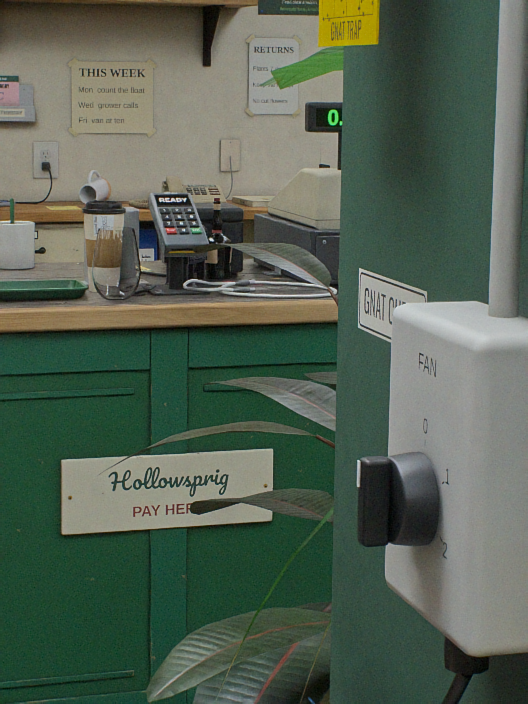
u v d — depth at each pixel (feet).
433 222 2.309
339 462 2.754
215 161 18.265
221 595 9.921
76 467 9.485
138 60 17.823
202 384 9.656
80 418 9.478
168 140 18.070
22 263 11.029
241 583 9.945
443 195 2.270
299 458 9.914
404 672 2.487
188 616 9.883
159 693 4.415
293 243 10.657
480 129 2.140
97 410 9.499
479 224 2.154
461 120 2.199
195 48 17.981
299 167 18.559
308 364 9.827
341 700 2.789
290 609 4.882
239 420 9.761
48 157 17.699
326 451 9.957
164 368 9.548
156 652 9.838
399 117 2.424
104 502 9.571
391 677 2.543
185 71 17.993
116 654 9.791
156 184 18.116
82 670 9.746
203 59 18.005
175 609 9.826
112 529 9.613
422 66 2.329
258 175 18.436
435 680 2.364
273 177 18.491
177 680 4.440
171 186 17.213
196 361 9.600
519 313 2.043
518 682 2.085
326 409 4.960
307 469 9.942
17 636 9.594
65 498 9.498
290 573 10.027
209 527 9.823
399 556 2.101
